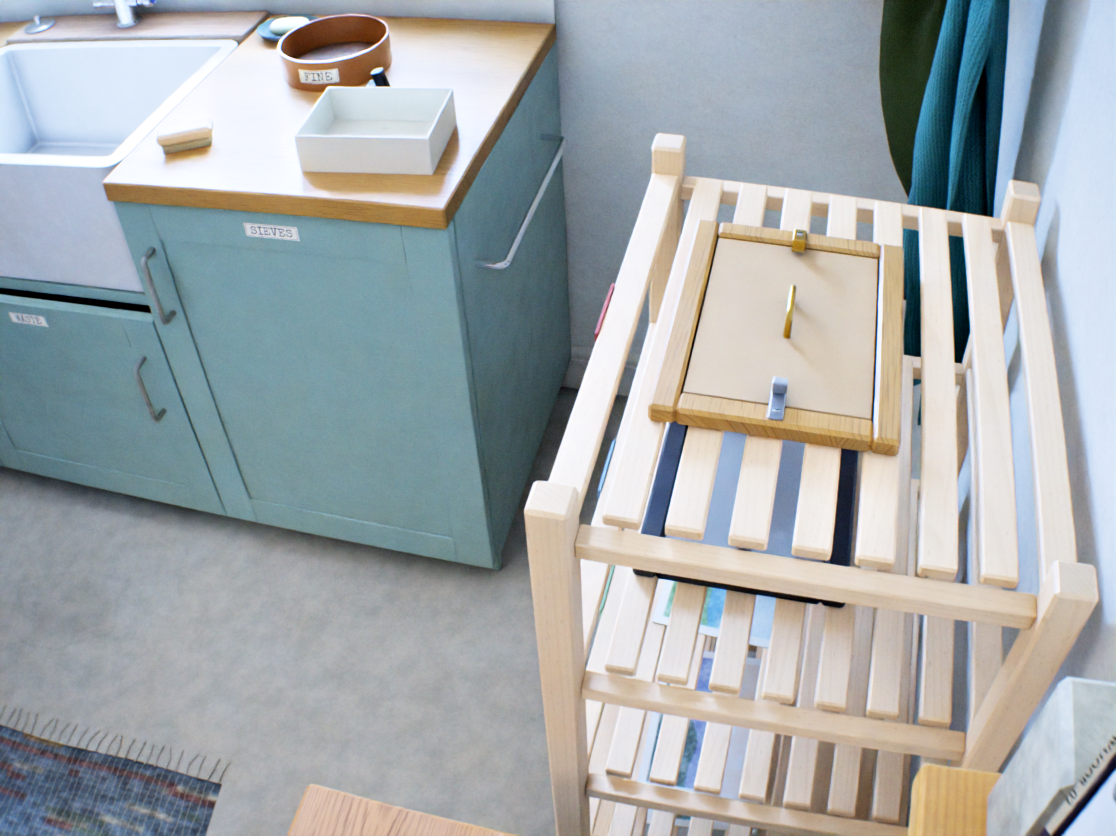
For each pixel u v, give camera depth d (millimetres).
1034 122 1127
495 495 1907
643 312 2274
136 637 2019
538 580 786
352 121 1598
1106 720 334
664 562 753
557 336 2218
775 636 917
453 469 1805
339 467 1892
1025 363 859
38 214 1679
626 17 1811
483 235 1606
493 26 1827
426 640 1996
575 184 2091
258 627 2030
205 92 1720
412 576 2106
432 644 1989
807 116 1853
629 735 1074
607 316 923
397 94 1556
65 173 1596
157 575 2130
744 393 826
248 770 1807
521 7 1814
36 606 2078
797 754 1045
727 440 1067
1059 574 666
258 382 1787
